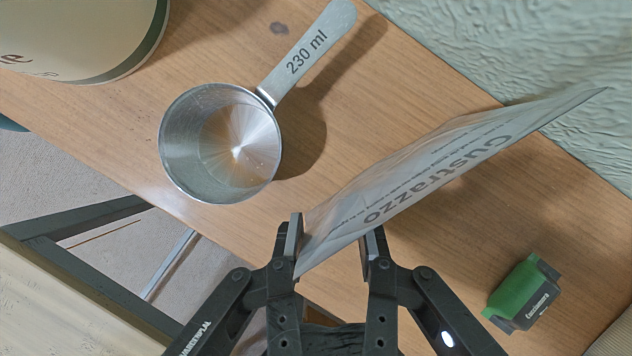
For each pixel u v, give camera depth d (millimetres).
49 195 1149
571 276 252
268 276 126
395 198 125
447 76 229
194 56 219
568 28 141
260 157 227
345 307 247
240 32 218
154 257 1195
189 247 1197
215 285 1219
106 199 1160
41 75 185
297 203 235
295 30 220
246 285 123
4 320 273
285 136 228
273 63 222
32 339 276
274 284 123
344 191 174
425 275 123
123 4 169
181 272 1207
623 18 122
